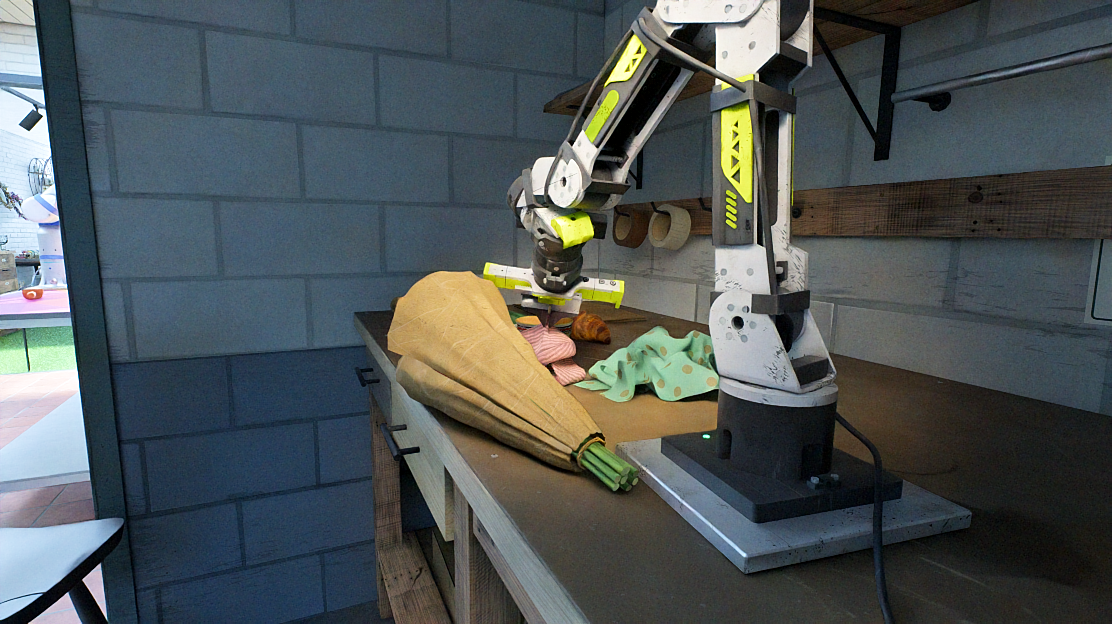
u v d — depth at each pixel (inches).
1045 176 28.82
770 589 13.77
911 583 14.07
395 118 60.13
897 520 16.05
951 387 32.42
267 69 54.58
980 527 16.81
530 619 19.69
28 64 156.55
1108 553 15.49
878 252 38.13
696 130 54.46
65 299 91.23
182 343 54.81
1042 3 29.21
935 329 35.00
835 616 12.82
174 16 50.94
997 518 17.36
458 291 26.29
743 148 17.49
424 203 62.74
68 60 48.03
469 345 23.41
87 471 81.81
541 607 14.95
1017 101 30.43
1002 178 30.56
